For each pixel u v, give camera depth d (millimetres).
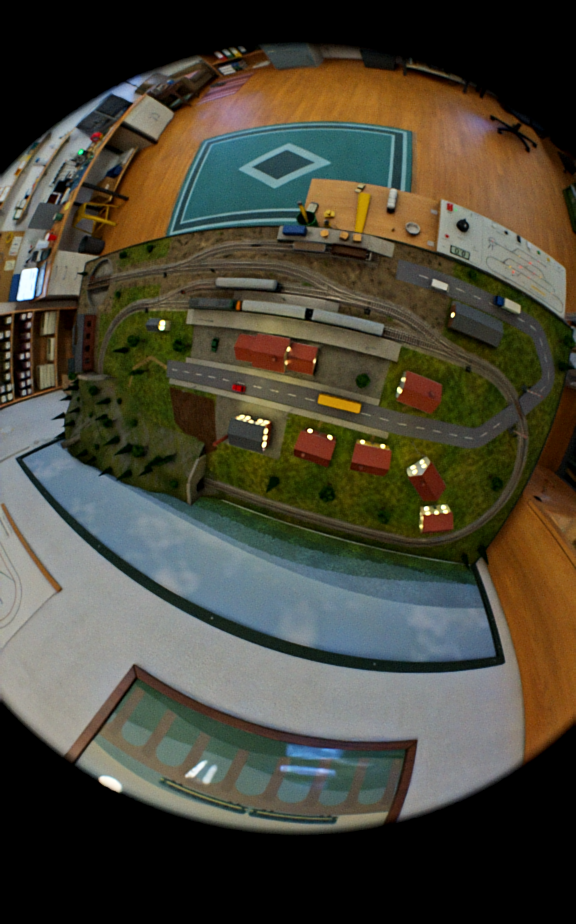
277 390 810
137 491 919
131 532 713
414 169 860
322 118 743
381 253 576
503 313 535
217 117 780
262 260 670
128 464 936
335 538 945
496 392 628
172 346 767
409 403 661
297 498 933
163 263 737
